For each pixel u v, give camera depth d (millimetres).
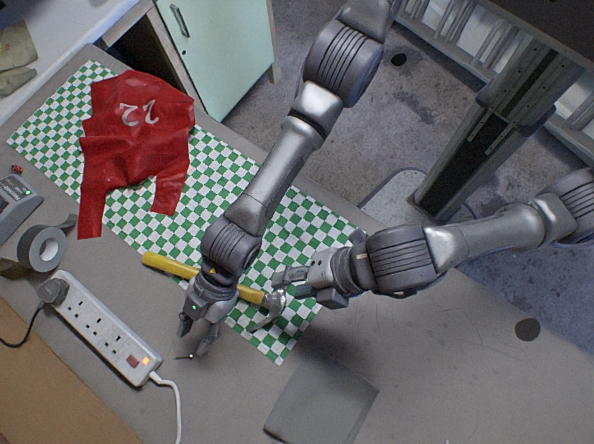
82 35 969
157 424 648
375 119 1908
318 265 489
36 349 713
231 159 815
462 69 1966
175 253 752
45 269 730
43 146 875
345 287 465
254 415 639
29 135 891
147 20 1145
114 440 645
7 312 744
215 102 1636
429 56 2014
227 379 663
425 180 1303
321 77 487
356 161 1837
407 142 1847
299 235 740
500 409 607
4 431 666
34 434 660
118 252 766
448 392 624
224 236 493
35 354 710
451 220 1425
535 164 1746
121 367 657
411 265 389
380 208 1467
